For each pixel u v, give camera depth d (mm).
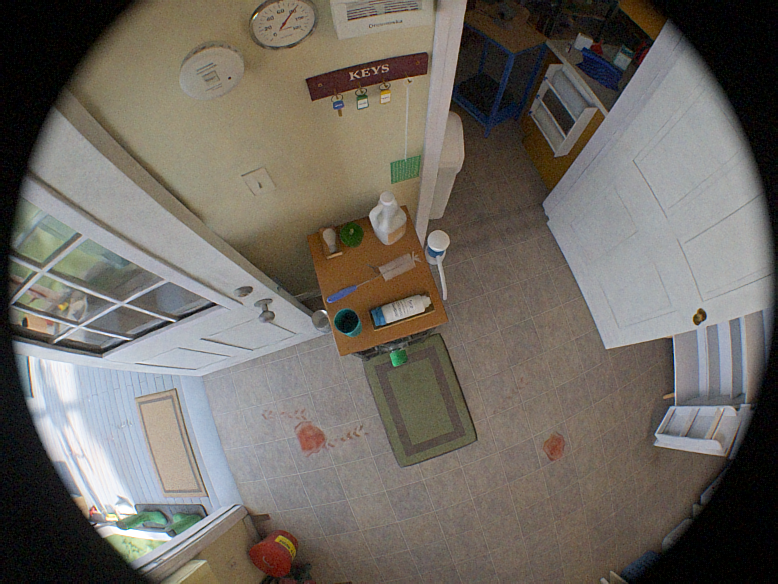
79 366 1902
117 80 376
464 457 1781
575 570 1497
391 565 1596
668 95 789
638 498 1615
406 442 1807
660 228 1151
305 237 1306
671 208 1048
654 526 1519
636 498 1617
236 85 516
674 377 1832
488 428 1821
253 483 1740
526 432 1805
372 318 1165
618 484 1665
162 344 1060
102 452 1727
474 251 2083
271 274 1535
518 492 1708
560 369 1893
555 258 2067
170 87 467
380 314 1106
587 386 1858
